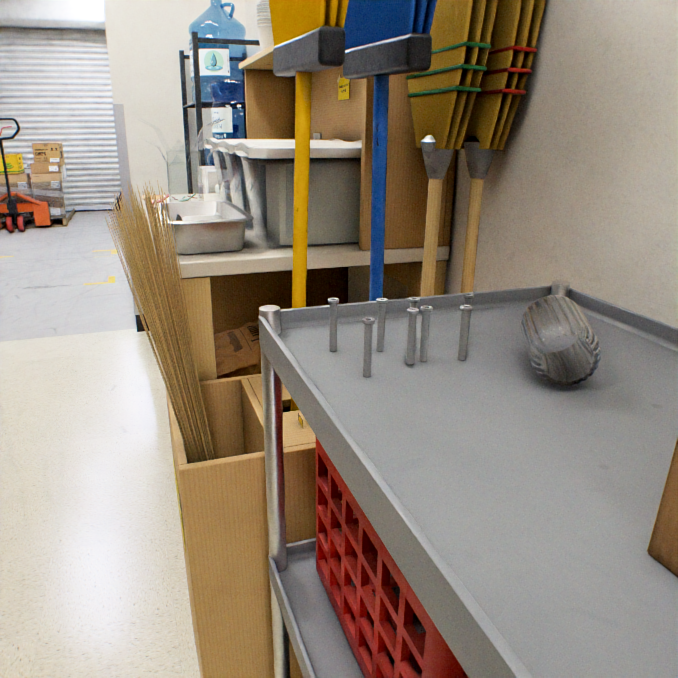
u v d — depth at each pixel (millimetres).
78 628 1277
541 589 296
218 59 2550
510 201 993
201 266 1028
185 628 1287
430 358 600
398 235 1143
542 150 900
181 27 2747
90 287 4058
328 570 708
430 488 381
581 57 797
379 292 953
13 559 1479
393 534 334
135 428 2157
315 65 704
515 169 970
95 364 2735
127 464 1924
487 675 246
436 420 471
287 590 751
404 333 672
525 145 937
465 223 1137
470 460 414
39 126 7323
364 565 572
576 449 429
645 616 278
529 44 859
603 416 480
